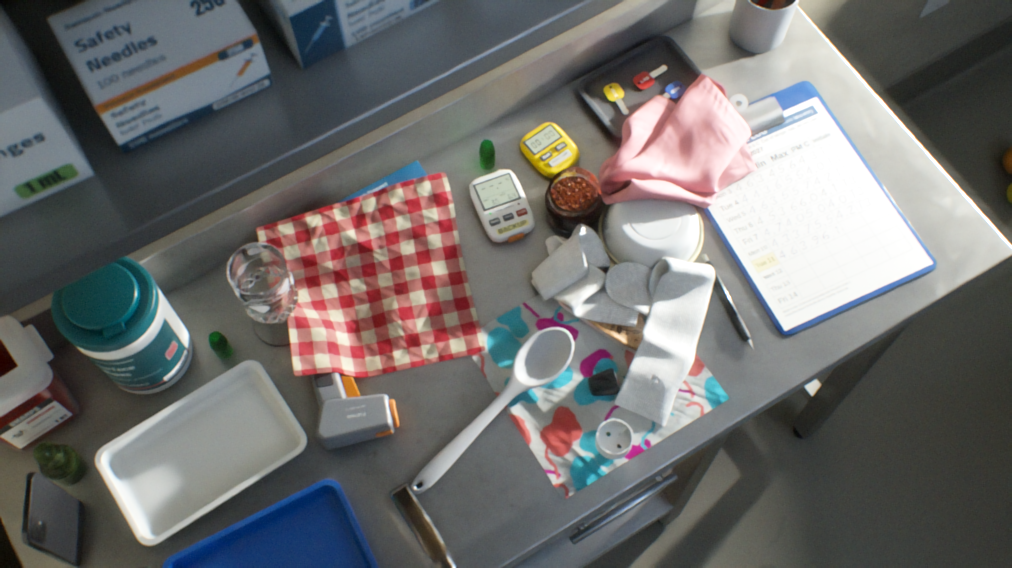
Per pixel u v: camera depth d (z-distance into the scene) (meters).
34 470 1.382
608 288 1.450
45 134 0.837
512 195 1.506
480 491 1.369
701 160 1.519
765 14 1.537
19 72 0.811
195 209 0.904
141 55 0.865
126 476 1.374
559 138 1.547
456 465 1.382
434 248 1.483
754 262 1.486
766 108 1.564
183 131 0.920
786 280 1.475
